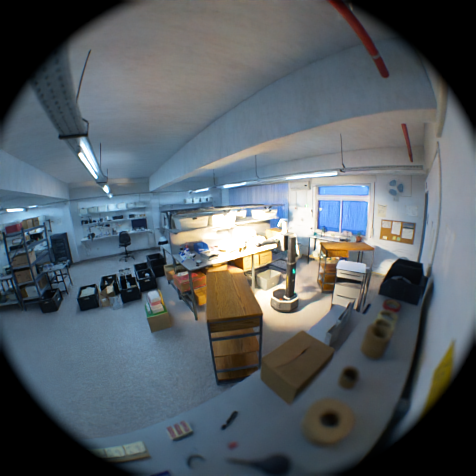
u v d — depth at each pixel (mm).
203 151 2637
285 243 2742
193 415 667
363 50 664
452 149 401
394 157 2792
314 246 5124
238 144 1935
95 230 5851
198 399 1423
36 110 872
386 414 245
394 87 635
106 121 1719
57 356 1539
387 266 3514
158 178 5340
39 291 2522
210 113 2013
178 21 590
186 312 3007
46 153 1969
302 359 818
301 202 5346
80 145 890
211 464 210
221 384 1621
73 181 4835
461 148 281
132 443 423
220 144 2229
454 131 313
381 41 522
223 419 651
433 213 1201
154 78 1159
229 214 3375
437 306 485
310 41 771
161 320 2500
